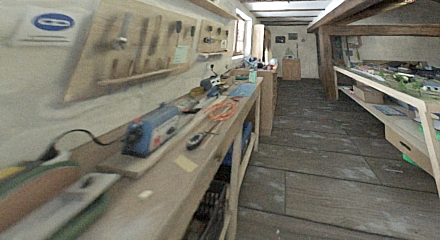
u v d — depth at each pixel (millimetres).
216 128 526
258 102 1285
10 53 329
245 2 2036
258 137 1238
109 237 229
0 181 203
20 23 340
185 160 383
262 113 1446
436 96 948
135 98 606
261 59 2349
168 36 761
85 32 453
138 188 308
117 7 530
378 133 1454
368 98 1704
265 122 1419
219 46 1356
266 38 3516
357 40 4052
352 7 1433
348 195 843
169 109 472
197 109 584
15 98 335
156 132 402
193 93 861
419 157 1017
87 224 238
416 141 1017
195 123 543
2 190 193
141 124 397
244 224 699
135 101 606
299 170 1008
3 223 187
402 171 1012
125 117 566
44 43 373
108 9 503
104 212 263
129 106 582
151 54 630
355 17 2627
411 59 3713
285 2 2102
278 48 4347
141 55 617
